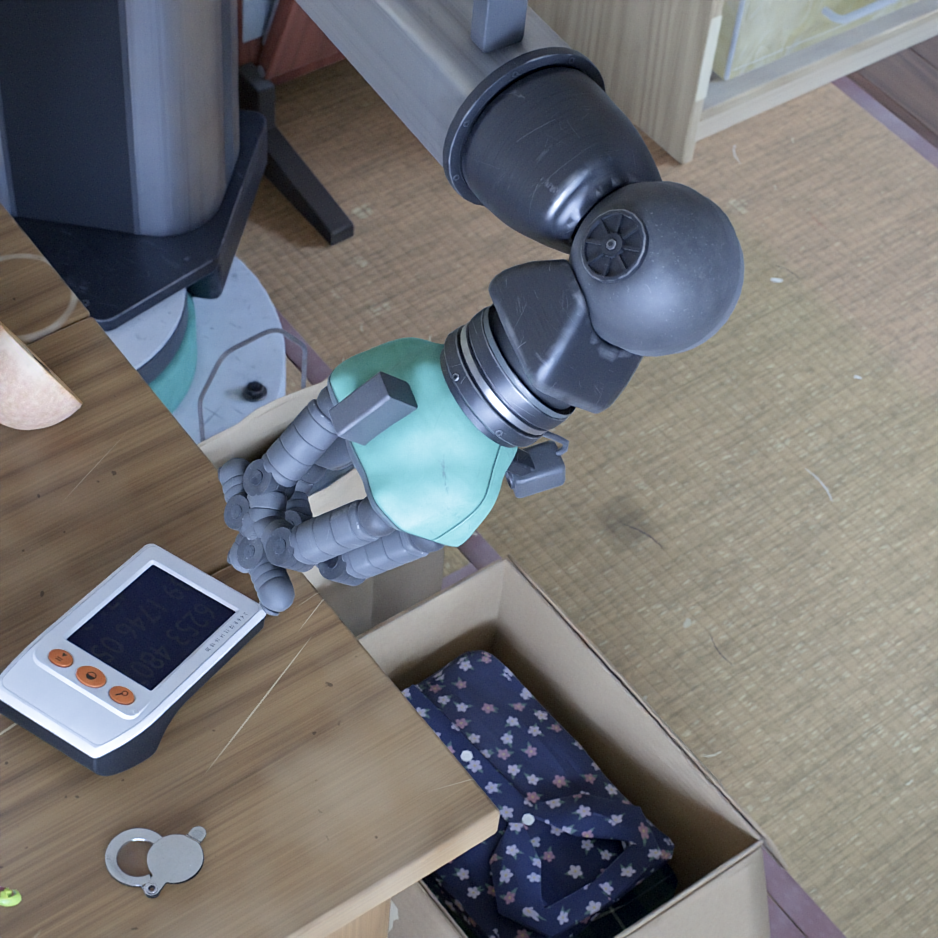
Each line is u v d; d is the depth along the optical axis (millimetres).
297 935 881
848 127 2387
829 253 2236
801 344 2138
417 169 2276
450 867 1499
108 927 874
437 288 2151
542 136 811
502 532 1936
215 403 1955
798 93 2414
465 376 818
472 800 932
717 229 784
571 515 1957
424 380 830
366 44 900
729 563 1932
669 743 1519
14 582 995
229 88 1923
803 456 2032
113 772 915
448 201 2244
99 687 921
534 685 1682
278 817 918
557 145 806
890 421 2073
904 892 1705
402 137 2311
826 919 1682
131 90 1804
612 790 1559
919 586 1931
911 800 1768
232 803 921
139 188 1899
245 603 979
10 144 1878
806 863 1718
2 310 1118
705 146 2342
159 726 924
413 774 939
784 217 2270
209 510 1034
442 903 1516
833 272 2216
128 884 887
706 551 1940
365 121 2325
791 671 1853
